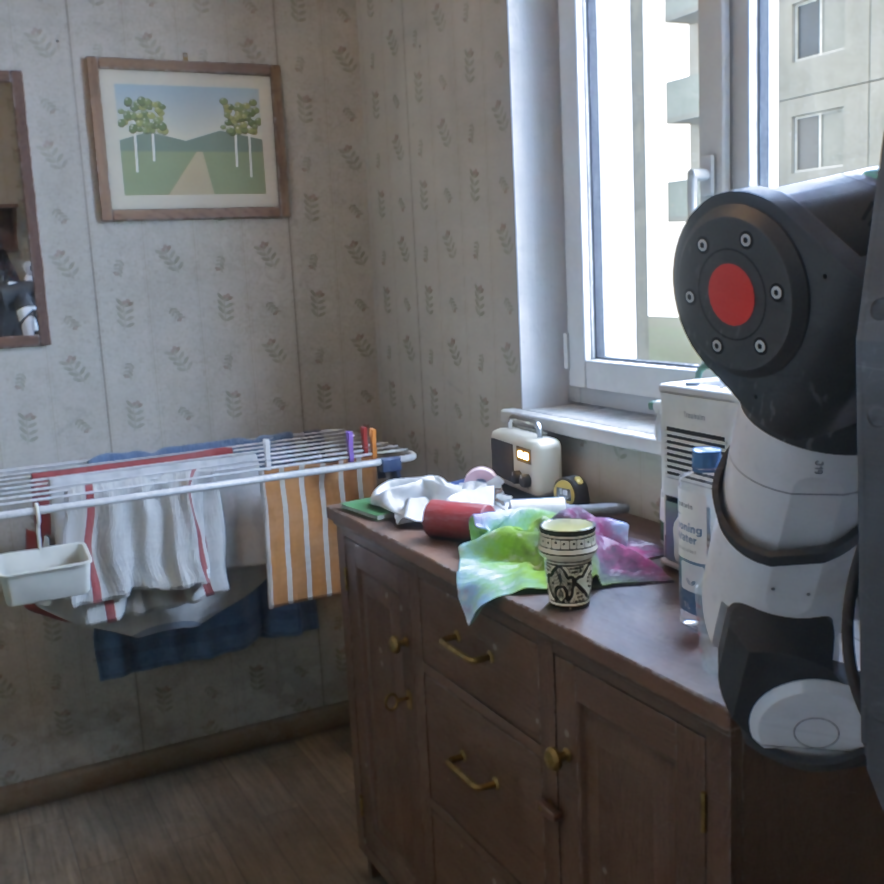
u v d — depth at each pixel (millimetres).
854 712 595
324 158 2807
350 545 2073
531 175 2202
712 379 1556
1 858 2408
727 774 1113
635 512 1943
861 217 464
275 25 2698
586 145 2137
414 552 1752
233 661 2868
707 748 1138
